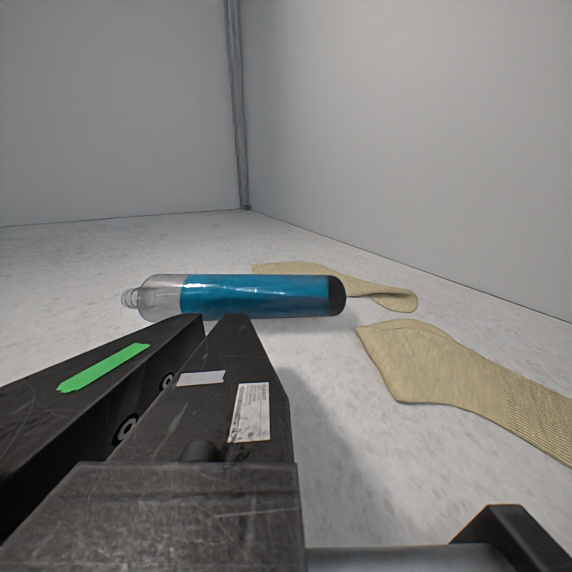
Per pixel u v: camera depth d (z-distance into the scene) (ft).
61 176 0.992
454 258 0.833
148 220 1.294
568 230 0.577
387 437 0.335
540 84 0.487
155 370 0.192
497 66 0.517
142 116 1.017
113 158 1.064
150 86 0.959
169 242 0.999
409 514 0.260
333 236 1.272
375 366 0.458
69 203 1.085
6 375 0.370
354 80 0.753
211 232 1.192
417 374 0.427
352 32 0.684
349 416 0.359
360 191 0.975
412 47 0.604
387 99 0.713
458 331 0.591
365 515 0.256
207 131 1.247
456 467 0.308
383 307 0.666
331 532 0.242
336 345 0.503
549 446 0.339
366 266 0.950
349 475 0.289
